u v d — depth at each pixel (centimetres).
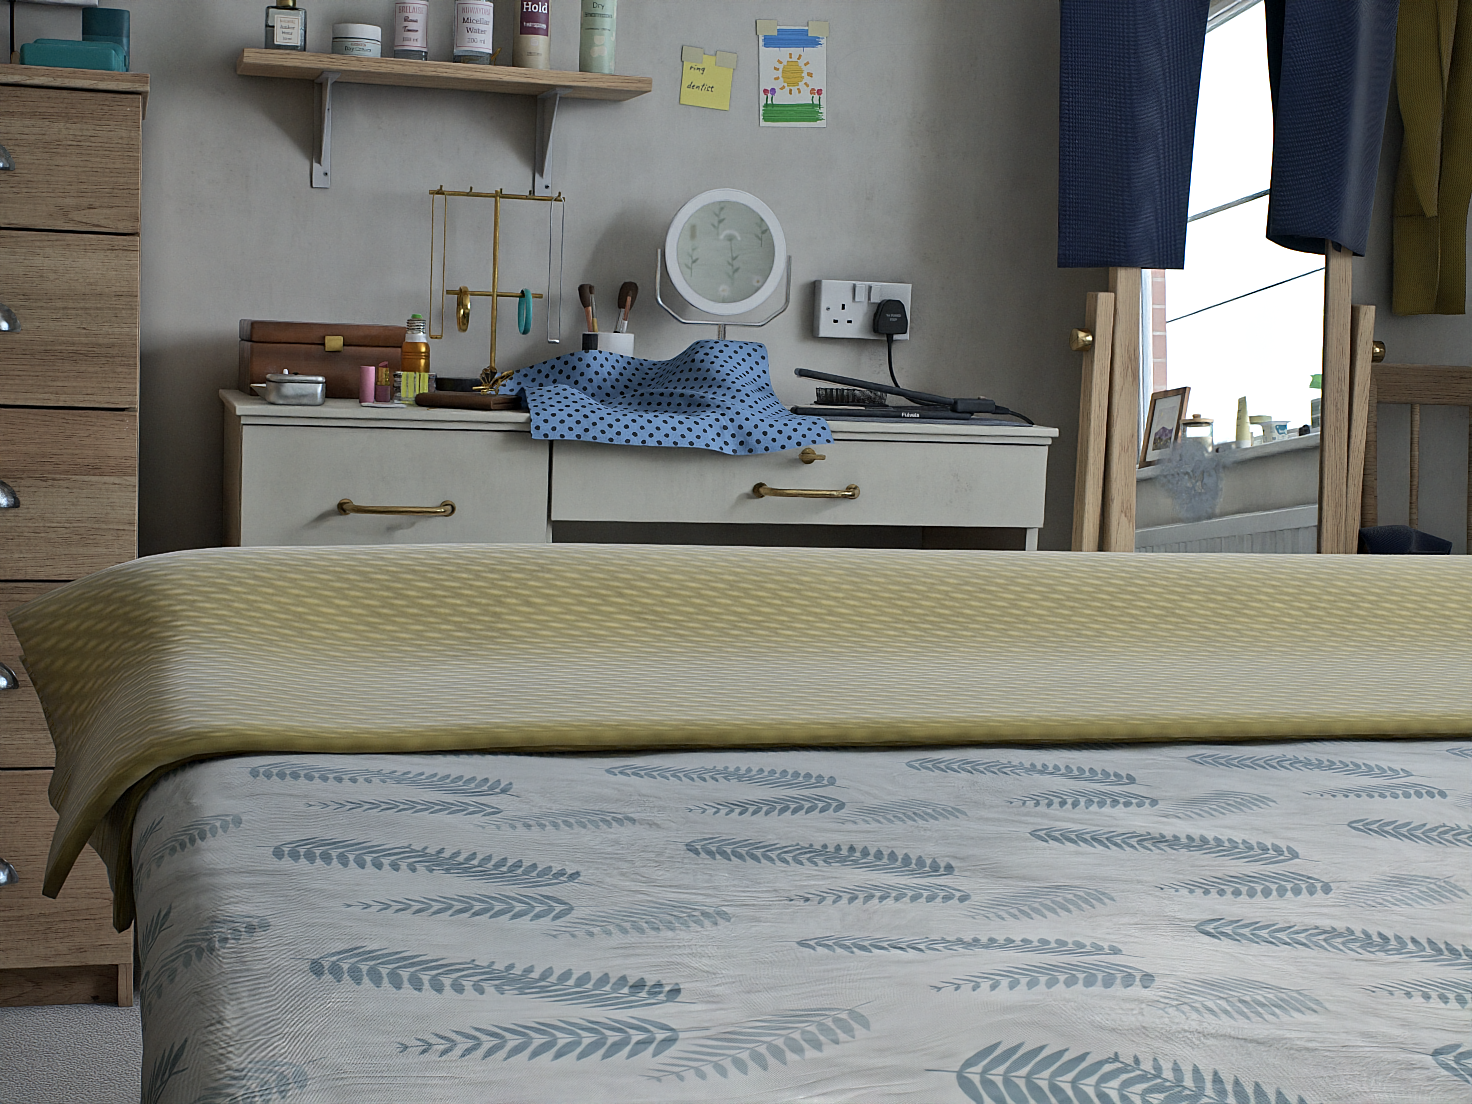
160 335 301.9
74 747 134.5
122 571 143.1
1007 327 336.3
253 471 264.2
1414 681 147.1
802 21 321.4
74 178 253.5
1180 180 315.1
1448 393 348.2
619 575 149.4
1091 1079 68.9
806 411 291.3
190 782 113.3
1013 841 105.3
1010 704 133.8
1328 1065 72.0
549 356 317.3
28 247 253.1
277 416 263.7
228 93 300.4
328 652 136.7
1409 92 340.8
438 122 308.7
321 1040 72.4
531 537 274.7
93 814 115.4
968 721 129.5
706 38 317.8
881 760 124.8
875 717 128.9
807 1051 71.8
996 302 335.3
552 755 122.7
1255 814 113.5
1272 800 116.7
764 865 99.5
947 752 127.8
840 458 284.7
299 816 102.6
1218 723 133.1
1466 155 347.0
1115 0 310.4
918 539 333.7
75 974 268.8
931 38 327.2
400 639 139.8
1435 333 357.1
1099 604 156.9
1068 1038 71.4
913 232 330.2
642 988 79.6
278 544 266.2
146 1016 82.7
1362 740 136.9
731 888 95.1
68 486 257.6
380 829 100.7
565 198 315.0
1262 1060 71.7
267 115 302.2
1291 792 119.7
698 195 309.9
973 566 158.8
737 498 281.5
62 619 140.1
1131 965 80.0
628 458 276.9
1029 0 330.7
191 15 297.8
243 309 304.6
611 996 78.5
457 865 96.5
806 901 93.2
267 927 85.1
